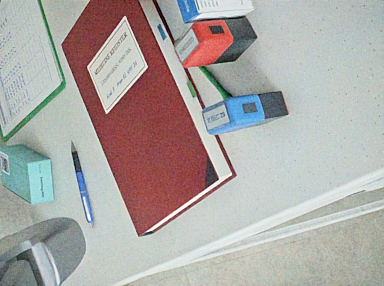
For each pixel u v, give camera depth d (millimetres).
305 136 695
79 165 1106
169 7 839
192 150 812
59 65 1101
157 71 840
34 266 261
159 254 966
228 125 684
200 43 695
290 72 696
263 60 724
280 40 698
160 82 839
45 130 1196
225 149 803
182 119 816
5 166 1264
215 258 1575
